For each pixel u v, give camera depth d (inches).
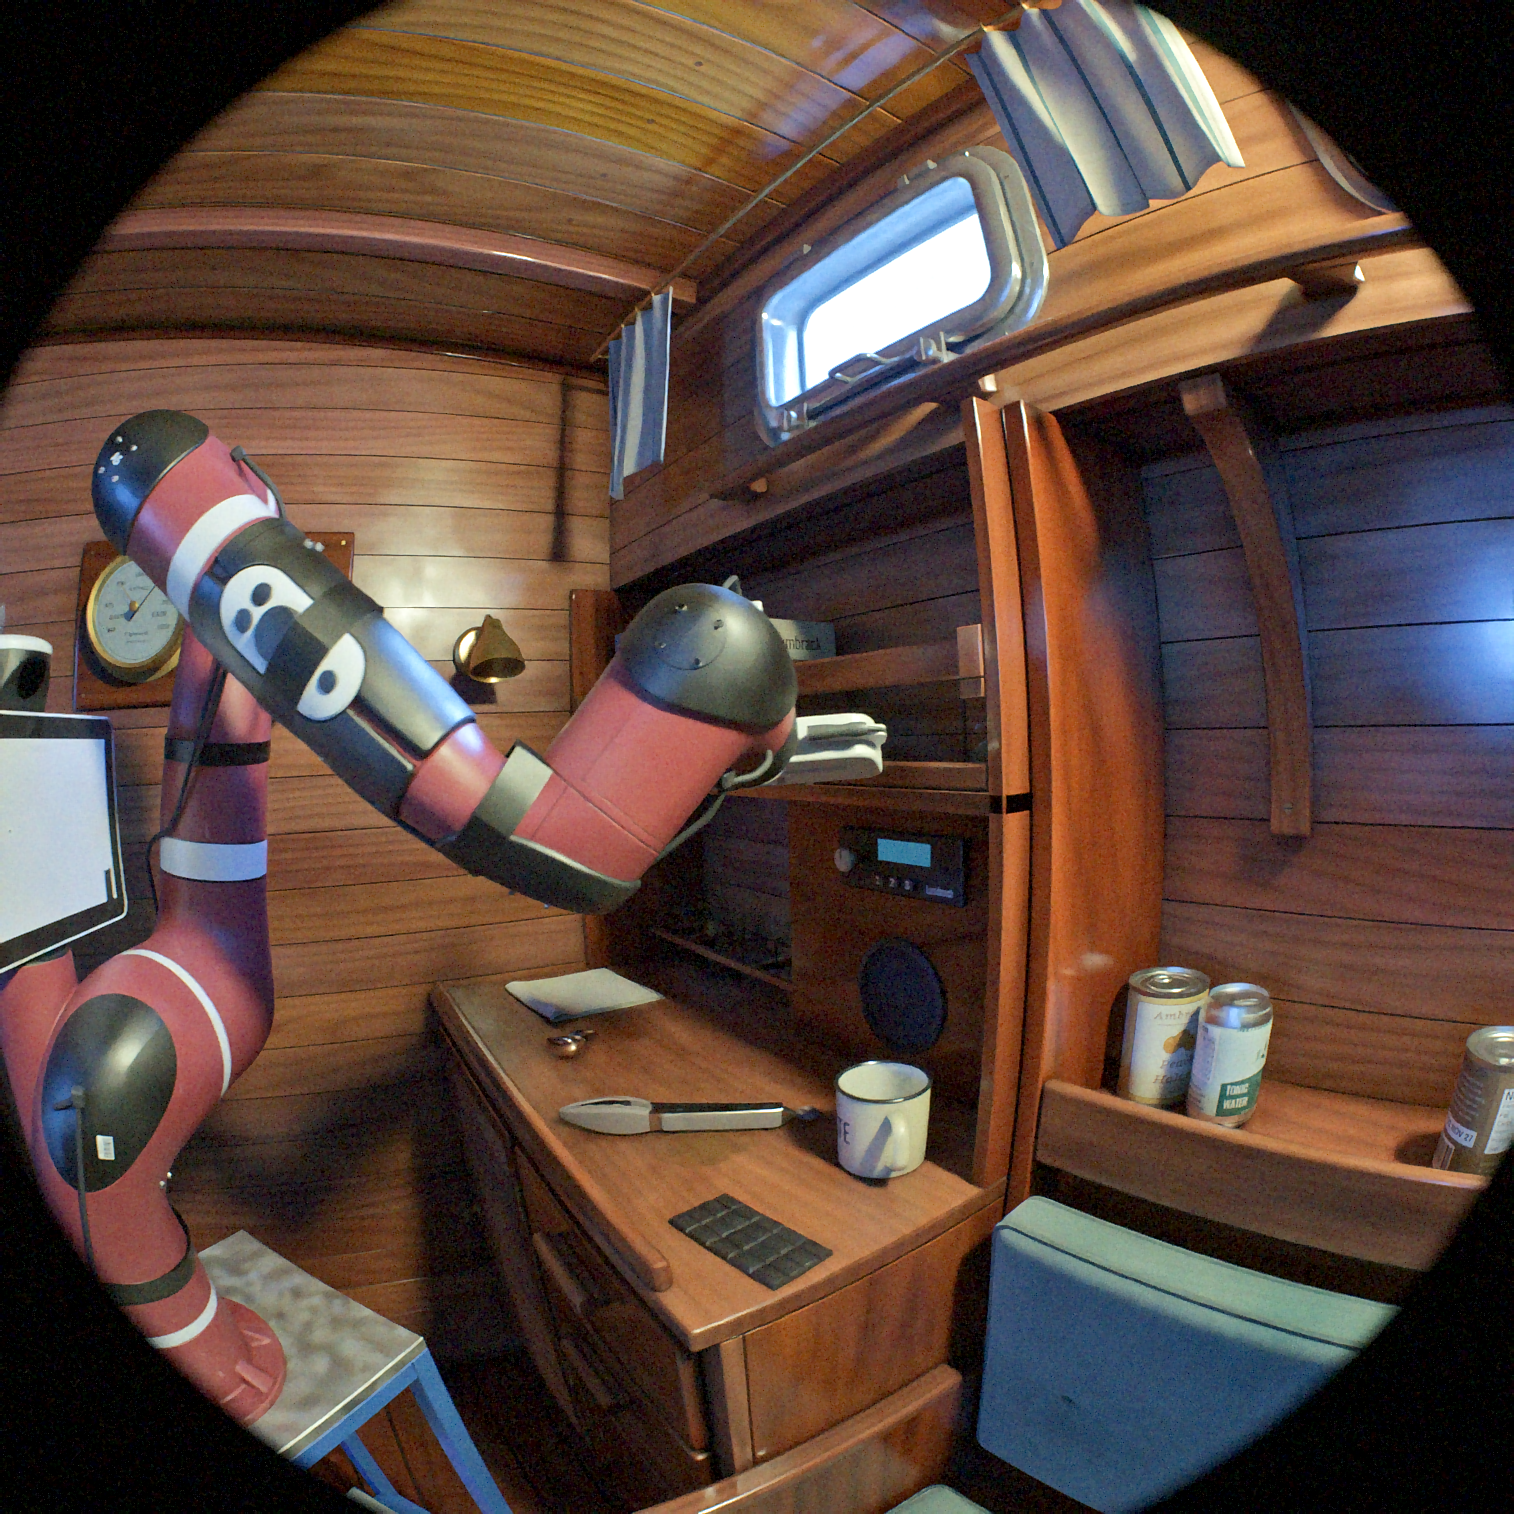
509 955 48.29
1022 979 22.49
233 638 13.30
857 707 41.28
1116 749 23.82
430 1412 17.76
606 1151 26.07
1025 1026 22.49
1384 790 18.59
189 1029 14.53
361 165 23.98
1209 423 18.37
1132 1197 19.58
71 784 14.65
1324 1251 12.57
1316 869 20.86
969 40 16.77
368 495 42.35
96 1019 12.10
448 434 45.17
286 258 29.77
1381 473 17.34
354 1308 19.11
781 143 26.80
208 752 18.77
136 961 14.65
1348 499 18.68
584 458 50.97
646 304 38.22
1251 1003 19.30
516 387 47.73
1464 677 15.71
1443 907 16.41
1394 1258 10.53
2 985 10.77
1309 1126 17.64
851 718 22.36
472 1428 35.58
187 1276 12.90
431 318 40.54
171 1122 13.00
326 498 40.72
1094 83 14.05
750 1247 19.56
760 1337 16.90
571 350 47.59
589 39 18.84
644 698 15.02
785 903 47.64
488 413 46.71
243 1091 36.91
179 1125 13.35
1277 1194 14.30
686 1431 17.17
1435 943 16.56
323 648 13.48
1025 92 15.35
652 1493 23.05
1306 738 20.38
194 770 18.69
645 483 47.37
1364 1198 11.95
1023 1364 19.13
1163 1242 16.79
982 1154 22.23
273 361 37.35
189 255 25.83
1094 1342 16.48
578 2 16.48
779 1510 16.24
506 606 48.20
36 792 12.76
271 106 17.41
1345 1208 12.36
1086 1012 23.23
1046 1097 21.60
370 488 42.39
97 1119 10.79
